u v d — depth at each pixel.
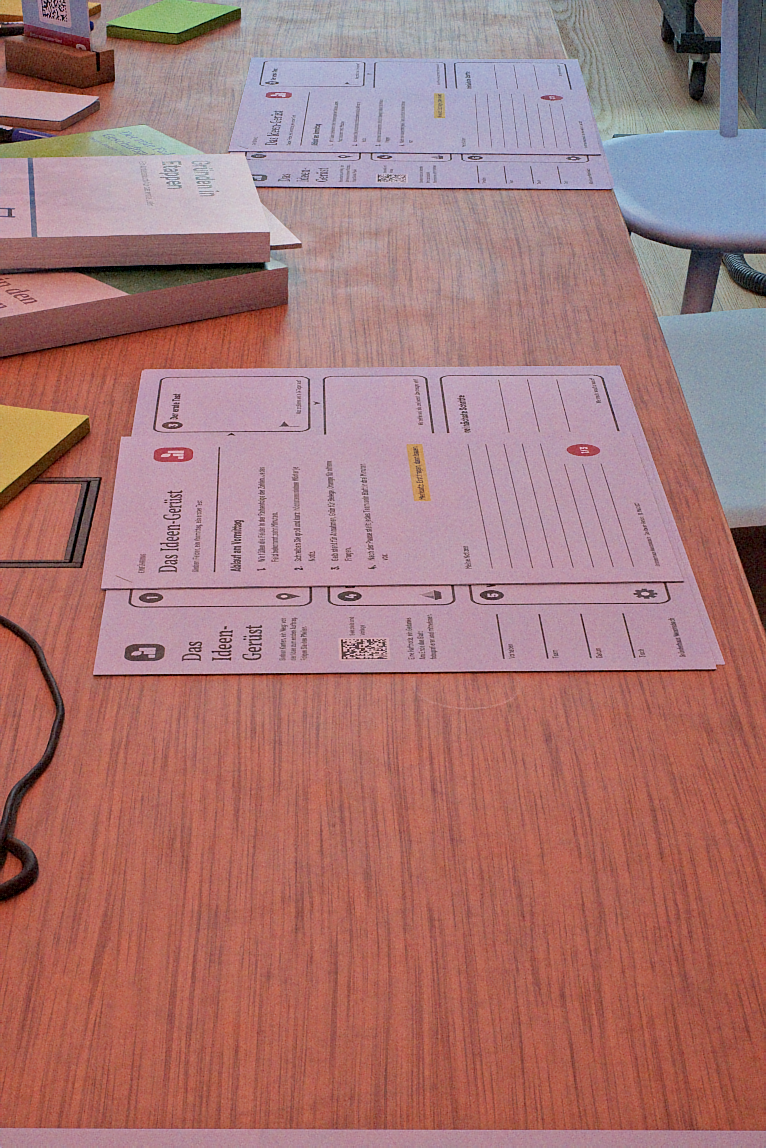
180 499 1.426
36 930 1.031
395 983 0.998
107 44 2.419
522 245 1.860
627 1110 0.926
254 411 1.552
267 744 1.173
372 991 0.993
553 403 1.568
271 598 1.312
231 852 1.087
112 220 1.730
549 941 1.026
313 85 2.279
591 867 1.078
